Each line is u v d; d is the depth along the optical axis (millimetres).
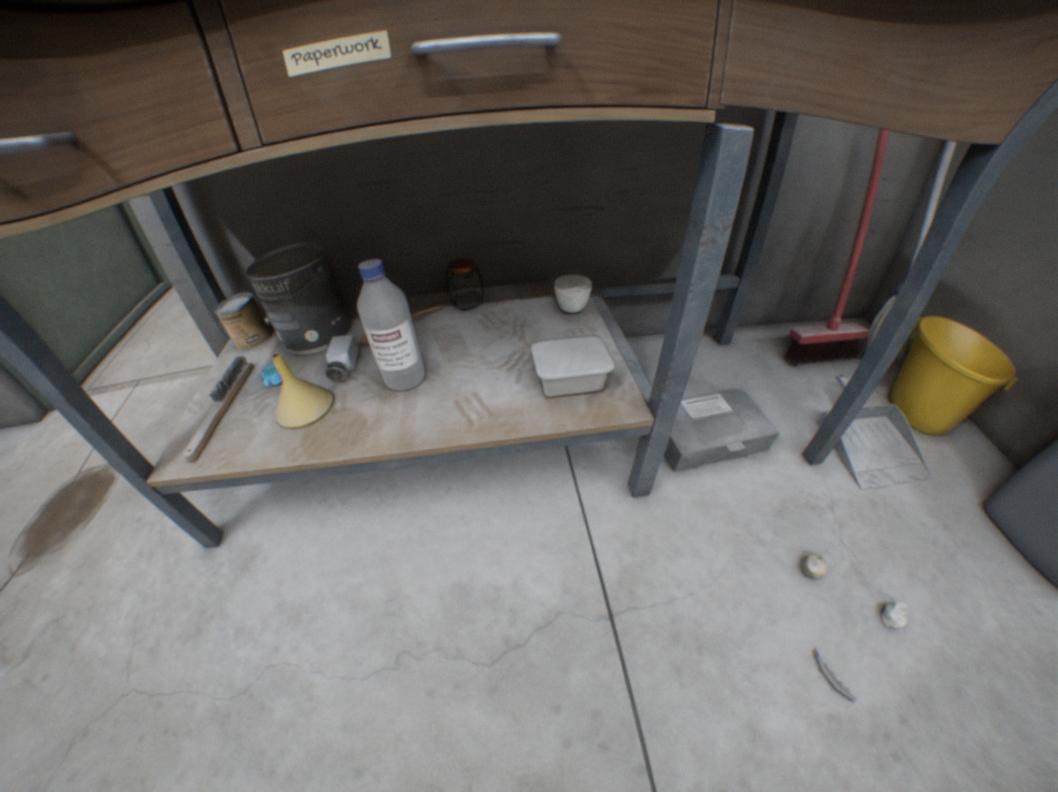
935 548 682
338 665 624
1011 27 291
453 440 650
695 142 850
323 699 584
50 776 467
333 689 596
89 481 917
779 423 964
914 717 481
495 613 685
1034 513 608
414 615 686
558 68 308
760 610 653
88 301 1317
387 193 858
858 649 578
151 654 613
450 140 798
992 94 327
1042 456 592
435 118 328
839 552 711
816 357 1113
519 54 297
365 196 855
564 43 293
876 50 295
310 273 747
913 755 446
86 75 239
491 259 1009
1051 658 509
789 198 964
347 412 708
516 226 956
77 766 474
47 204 294
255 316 850
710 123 374
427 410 702
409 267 994
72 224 1213
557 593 706
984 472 796
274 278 713
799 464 871
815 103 336
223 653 628
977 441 868
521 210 929
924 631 573
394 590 720
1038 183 675
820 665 567
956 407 800
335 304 831
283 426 687
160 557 763
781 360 1141
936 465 830
